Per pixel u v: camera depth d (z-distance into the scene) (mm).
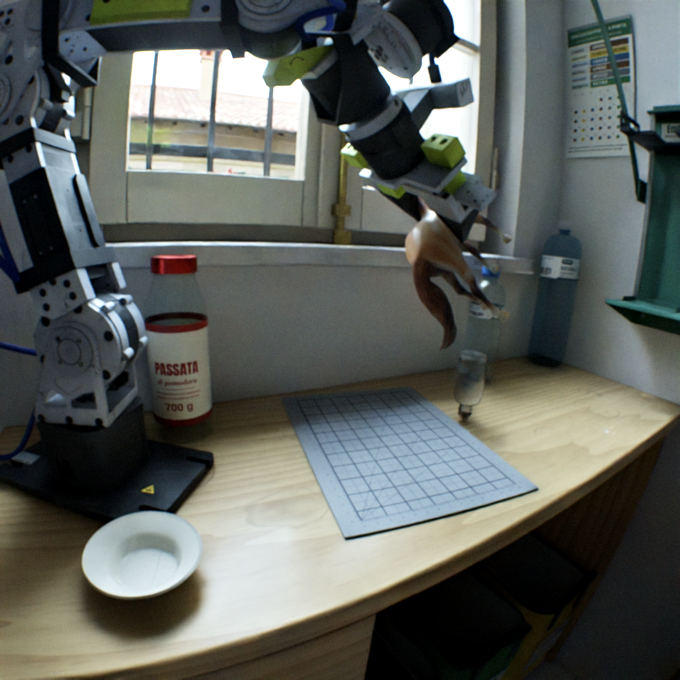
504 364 806
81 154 457
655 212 616
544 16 656
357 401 580
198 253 456
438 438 480
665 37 503
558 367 804
